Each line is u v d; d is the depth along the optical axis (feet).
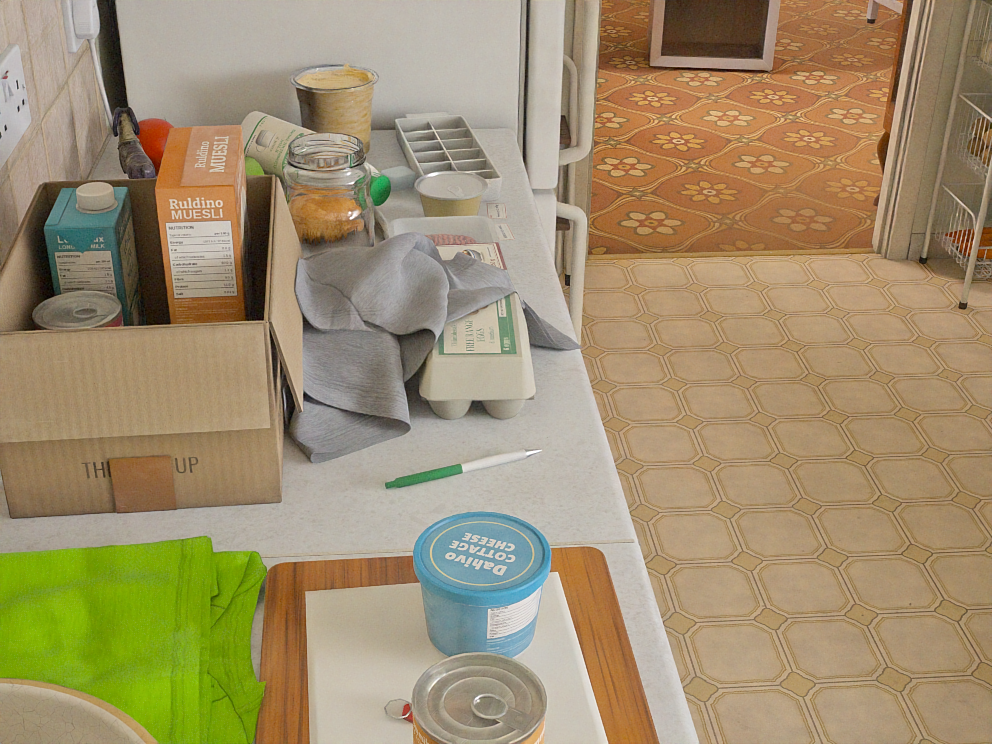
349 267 4.208
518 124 6.364
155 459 3.473
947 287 11.661
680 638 7.595
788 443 9.413
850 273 11.885
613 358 10.459
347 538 3.469
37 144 4.812
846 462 9.210
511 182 5.671
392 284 4.082
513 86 6.227
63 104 5.234
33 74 4.796
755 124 15.368
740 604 7.865
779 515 8.653
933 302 11.400
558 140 6.395
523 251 5.056
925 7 11.095
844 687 7.264
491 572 2.903
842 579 8.084
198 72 6.065
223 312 3.776
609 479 3.724
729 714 7.073
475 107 6.261
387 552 3.419
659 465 9.145
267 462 3.526
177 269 3.693
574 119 11.019
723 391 10.035
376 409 3.894
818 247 12.370
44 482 3.473
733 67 17.076
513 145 6.072
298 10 5.965
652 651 3.106
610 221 12.837
